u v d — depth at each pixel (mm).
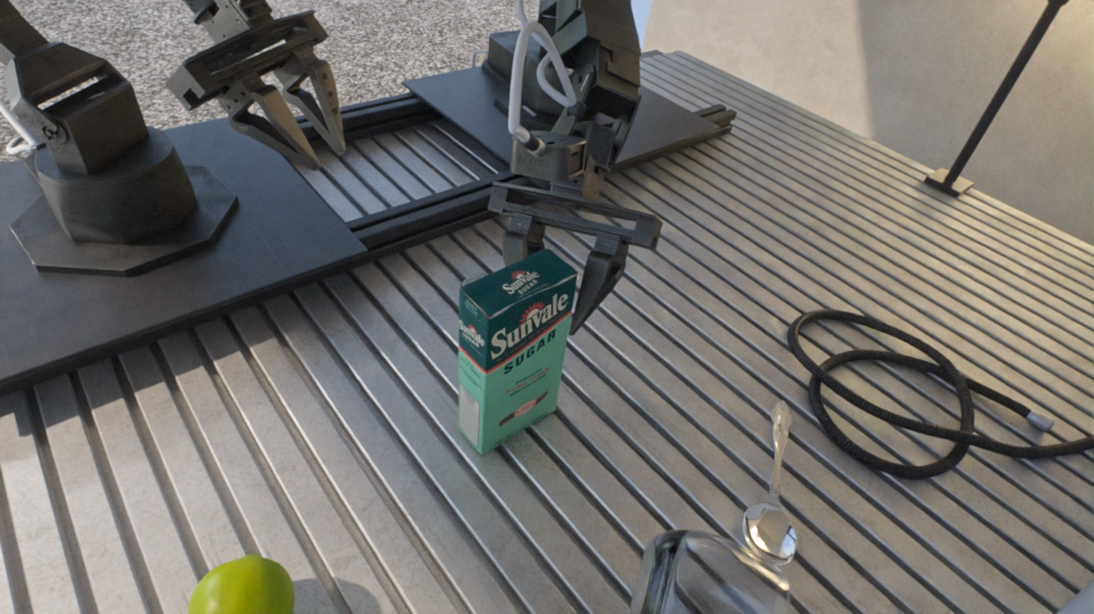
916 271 854
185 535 488
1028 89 2451
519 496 533
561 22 545
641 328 708
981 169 2683
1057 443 644
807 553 521
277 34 549
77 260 612
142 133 656
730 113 1089
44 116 556
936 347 738
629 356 672
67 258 613
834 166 1069
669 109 1058
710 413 625
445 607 458
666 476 570
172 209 655
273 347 628
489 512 519
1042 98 2428
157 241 647
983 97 2577
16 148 641
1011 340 764
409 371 624
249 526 488
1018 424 658
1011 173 2603
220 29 496
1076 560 550
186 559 463
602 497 541
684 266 805
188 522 496
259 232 690
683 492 558
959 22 2542
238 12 480
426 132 1001
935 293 820
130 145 643
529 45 1065
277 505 503
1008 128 2552
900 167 1093
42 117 556
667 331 710
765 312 753
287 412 581
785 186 999
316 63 538
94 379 575
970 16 2506
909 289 830
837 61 2972
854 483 581
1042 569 542
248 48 516
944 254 895
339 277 717
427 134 996
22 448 515
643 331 704
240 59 538
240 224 697
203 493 503
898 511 561
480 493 531
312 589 457
